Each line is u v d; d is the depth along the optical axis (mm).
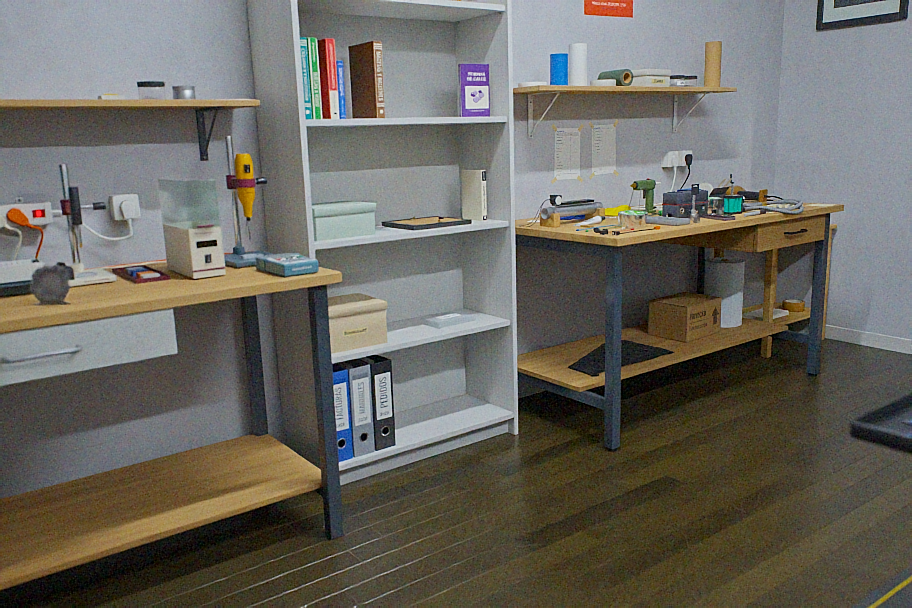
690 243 3308
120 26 2210
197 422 2518
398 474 2626
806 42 3977
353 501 2442
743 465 2611
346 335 2502
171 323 1823
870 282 3900
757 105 4036
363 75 2507
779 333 3607
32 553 1880
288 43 2223
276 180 2430
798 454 2685
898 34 3629
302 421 2552
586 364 3094
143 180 2308
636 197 3597
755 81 3994
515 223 3049
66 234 2209
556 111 3227
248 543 2210
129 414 2388
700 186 3455
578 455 2733
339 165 2664
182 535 2268
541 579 1984
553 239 2832
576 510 2338
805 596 1880
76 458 2316
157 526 1989
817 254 3396
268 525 2309
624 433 2918
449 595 1928
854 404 3143
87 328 1717
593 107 3348
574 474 2583
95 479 2283
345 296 2665
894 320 3836
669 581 1958
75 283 1964
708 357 3843
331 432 2157
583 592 1923
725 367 3675
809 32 3957
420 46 2782
